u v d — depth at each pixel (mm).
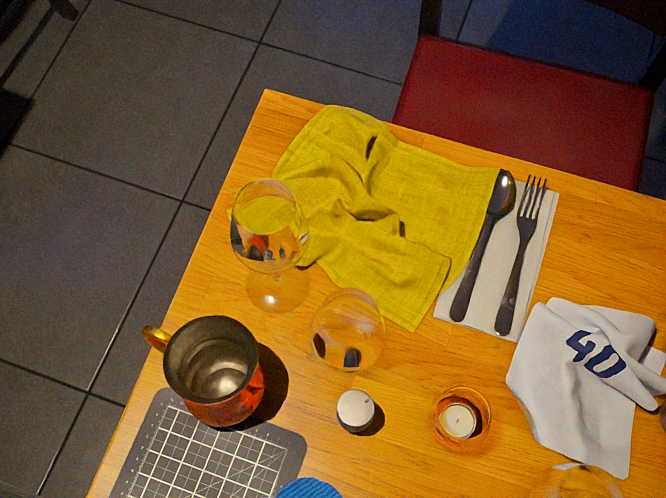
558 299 919
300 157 1009
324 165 975
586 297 933
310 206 979
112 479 857
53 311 1725
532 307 929
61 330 1708
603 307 914
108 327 1710
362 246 956
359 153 1003
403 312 926
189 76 1963
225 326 828
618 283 940
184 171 1858
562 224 970
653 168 1850
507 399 887
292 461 860
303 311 929
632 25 2011
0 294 1742
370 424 877
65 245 1787
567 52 1980
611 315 910
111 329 1708
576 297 933
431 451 865
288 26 2020
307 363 905
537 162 1338
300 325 923
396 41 1998
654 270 946
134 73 1968
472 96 1376
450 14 2030
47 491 1578
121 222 1808
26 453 1607
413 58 1425
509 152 1347
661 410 871
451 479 853
